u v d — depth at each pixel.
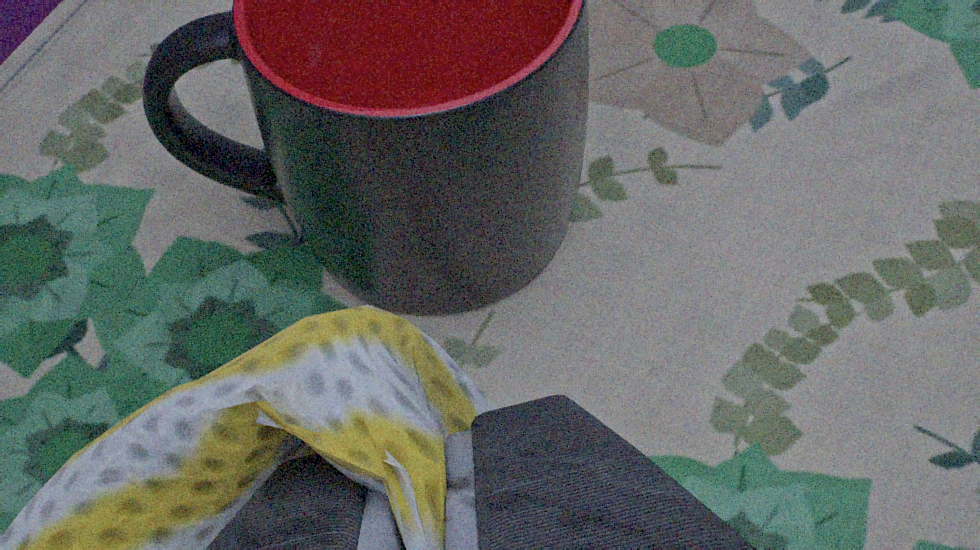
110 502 0.071
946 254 0.456
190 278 0.468
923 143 0.480
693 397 0.433
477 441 0.065
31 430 0.441
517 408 0.068
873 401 0.429
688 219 0.469
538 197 0.425
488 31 0.469
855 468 0.417
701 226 0.467
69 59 0.526
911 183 0.472
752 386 0.434
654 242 0.465
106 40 0.530
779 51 0.506
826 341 0.441
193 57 0.422
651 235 0.467
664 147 0.486
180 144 0.447
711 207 0.471
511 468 0.059
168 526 0.071
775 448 0.422
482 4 0.462
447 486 0.061
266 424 0.064
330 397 0.063
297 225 0.477
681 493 0.052
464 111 0.387
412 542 0.058
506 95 0.390
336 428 0.062
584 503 0.053
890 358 0.436
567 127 0.418
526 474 0.058
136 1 0.540
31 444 0.438
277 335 0.070
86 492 0.072
